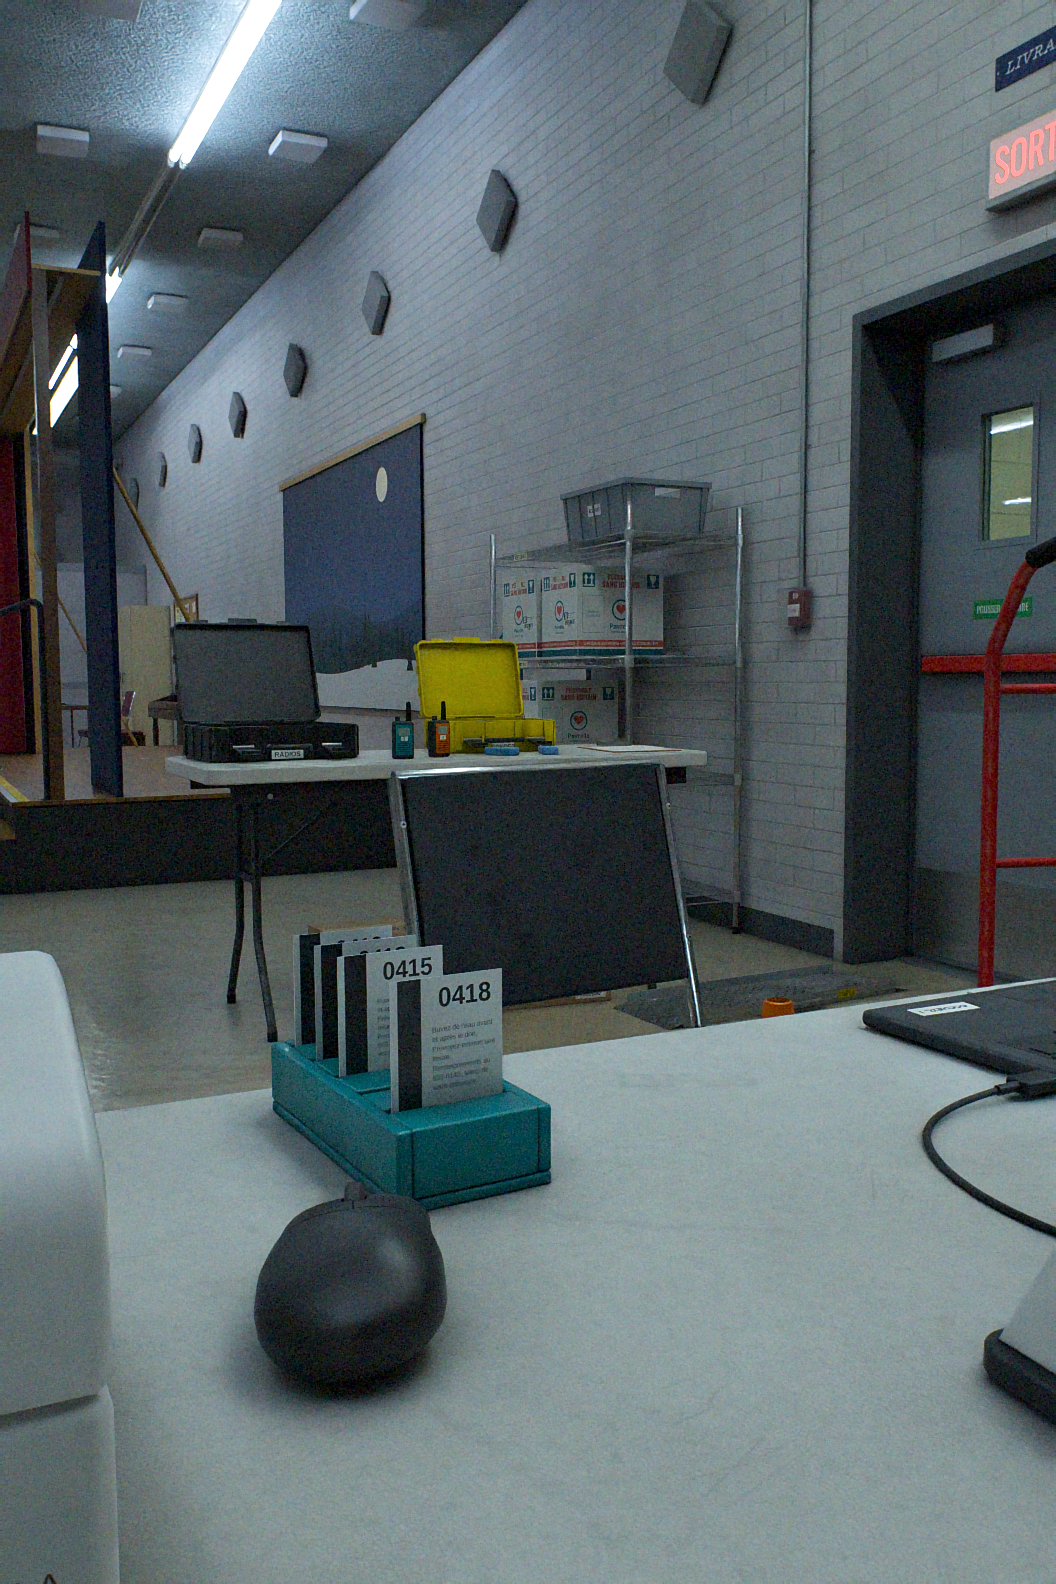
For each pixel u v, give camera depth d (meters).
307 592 9.882
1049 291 3.841
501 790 1.533
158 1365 0.424
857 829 4.379
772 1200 0.556
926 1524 0.343
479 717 4.230
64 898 5.852
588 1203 0.553
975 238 3.792
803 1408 0.397
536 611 5.388
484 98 6.745
